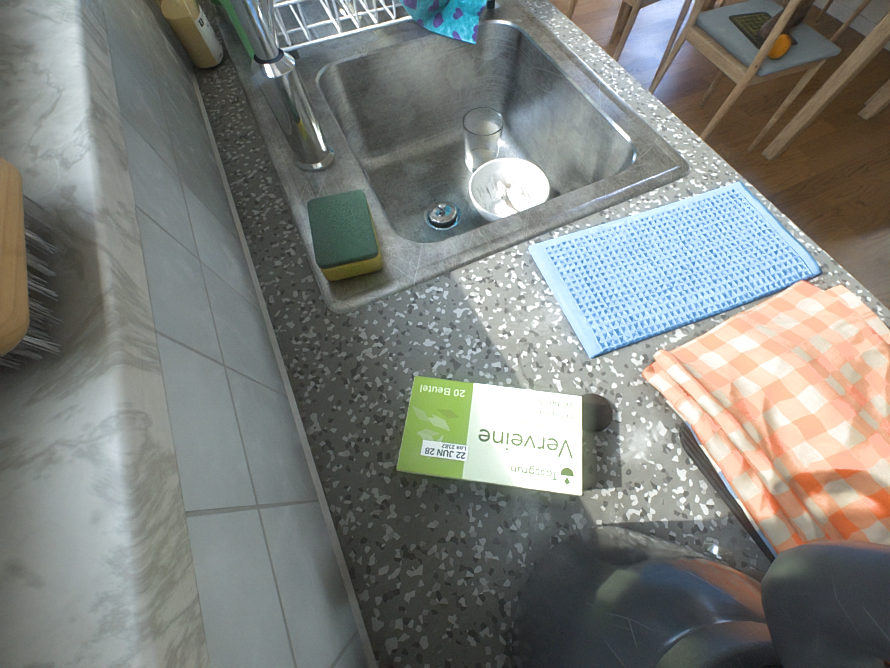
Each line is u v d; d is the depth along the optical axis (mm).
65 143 167
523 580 276
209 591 147
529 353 353
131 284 149
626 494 302
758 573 204
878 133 1833
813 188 1674
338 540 286
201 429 188
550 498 300
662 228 410
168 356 188
